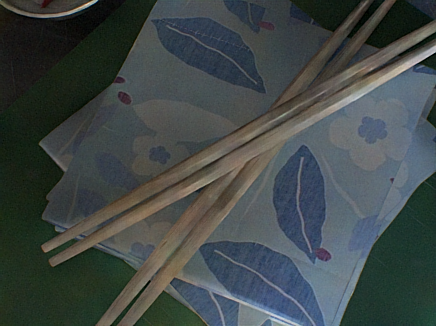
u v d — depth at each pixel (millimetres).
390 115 594
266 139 579
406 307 586
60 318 598
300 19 634
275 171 584
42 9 686
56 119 649
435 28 604
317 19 665
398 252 600
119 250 577
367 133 591
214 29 622
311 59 606
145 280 558
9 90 674
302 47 614
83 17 693
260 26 621
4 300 604
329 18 665
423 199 612
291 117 586
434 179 616
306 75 600
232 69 611
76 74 661
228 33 620
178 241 566
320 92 589
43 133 646
